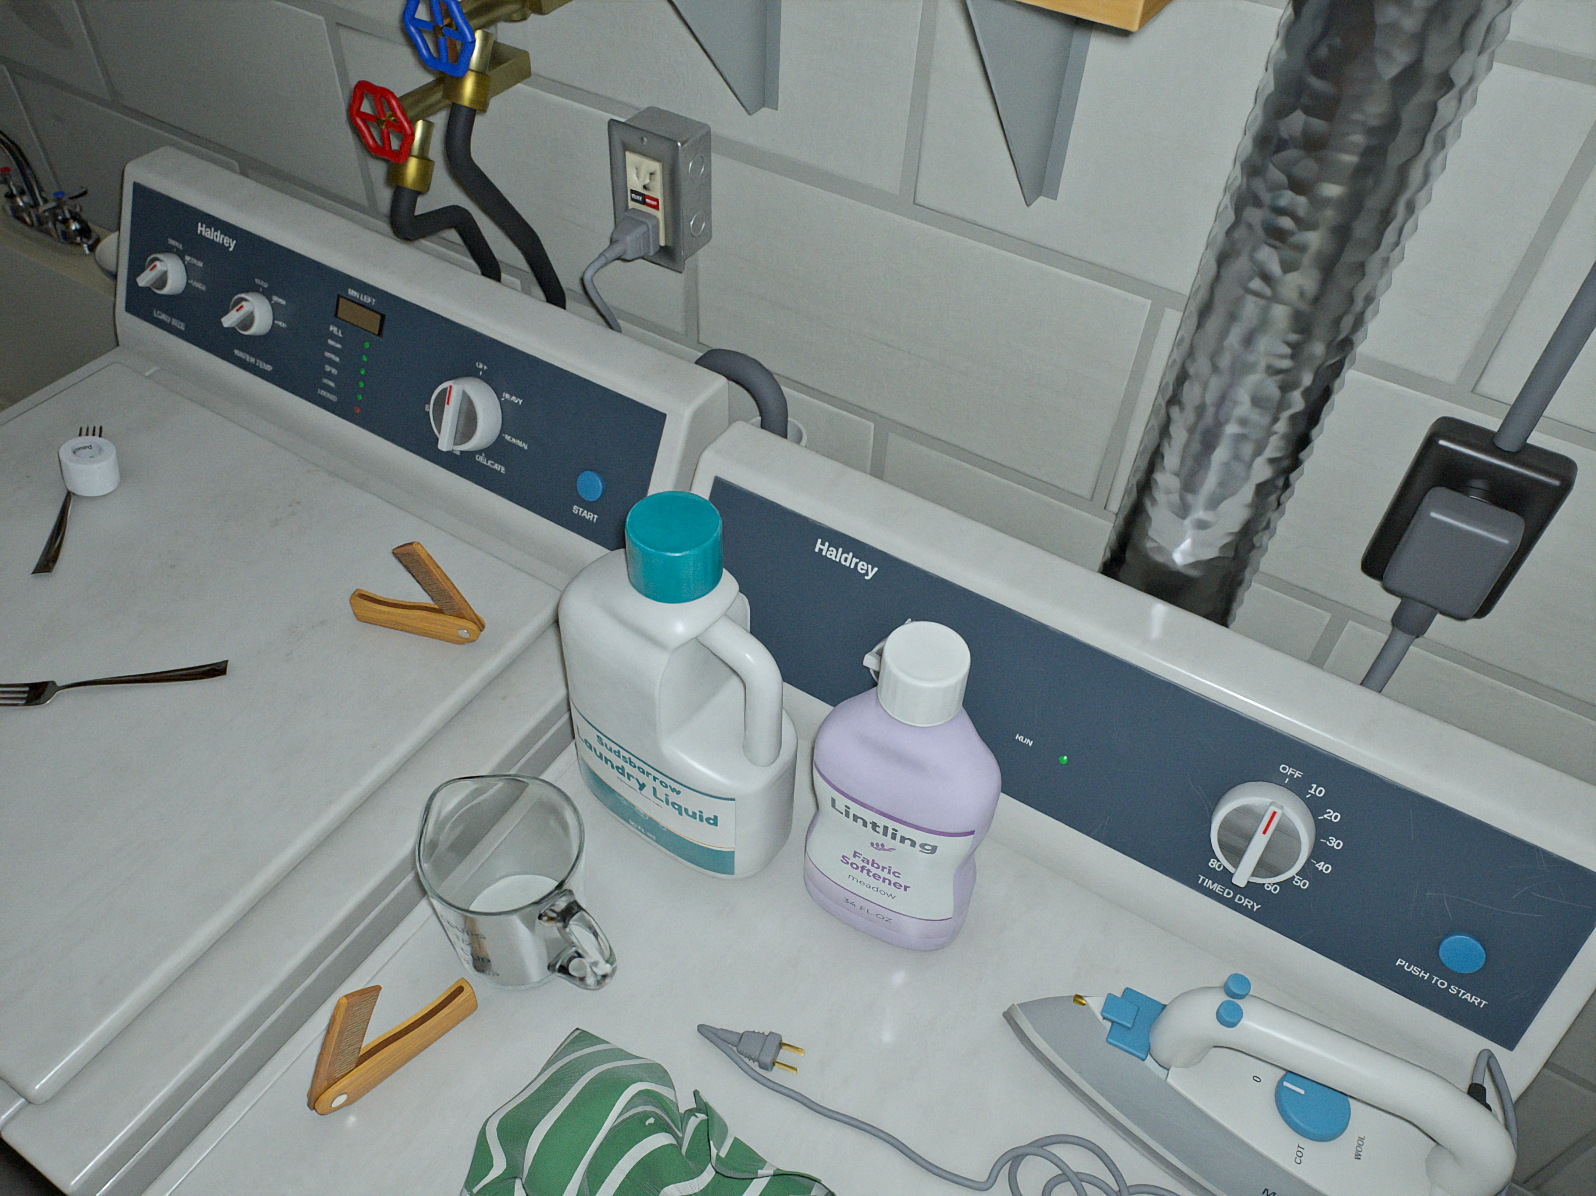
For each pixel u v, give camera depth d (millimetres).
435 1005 785
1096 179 836
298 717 937
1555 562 826
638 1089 710
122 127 1444
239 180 1197
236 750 914
